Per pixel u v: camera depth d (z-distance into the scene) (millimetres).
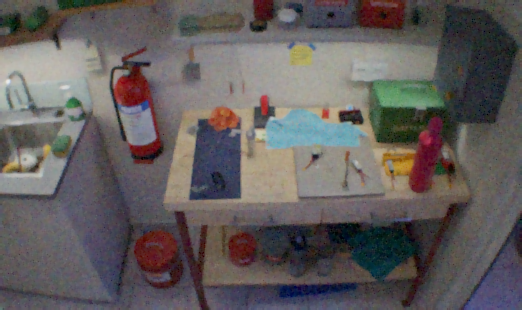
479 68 1140
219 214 1522
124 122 1717
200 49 1668
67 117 1779
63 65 1703
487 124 1334
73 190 1631
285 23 1390
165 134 1962
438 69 1379
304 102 1837
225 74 1746
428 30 1424
